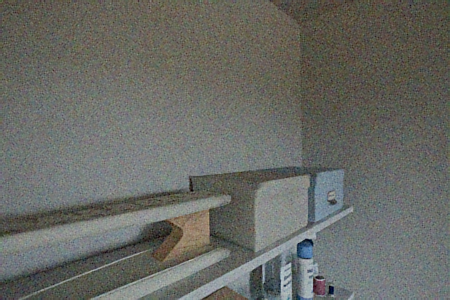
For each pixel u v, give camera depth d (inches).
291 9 38.81
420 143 31.18
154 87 22.69
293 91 41.72
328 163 40.18
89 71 18.66
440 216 29.92
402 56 32.44
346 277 38.29
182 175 24.98
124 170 20.63
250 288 33.00
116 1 20.15
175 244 16.67
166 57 23.62
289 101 40.70
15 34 15.60
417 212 31.54
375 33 34.74
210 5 27.83
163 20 23.37
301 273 31.56
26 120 15.94
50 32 16.90
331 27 39.38
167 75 23.70
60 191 17.28
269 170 31.96
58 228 10.97
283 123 39.27
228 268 16.58
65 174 17.50
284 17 39.73
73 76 17.88
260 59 34.83
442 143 29.65
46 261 16.70
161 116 23.23
